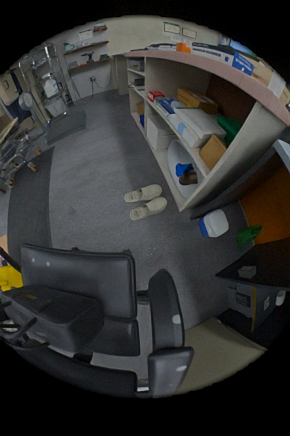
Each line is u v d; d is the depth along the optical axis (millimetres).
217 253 753
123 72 1091
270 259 376
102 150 1054
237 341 187
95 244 793
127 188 921
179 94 621
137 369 363
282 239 423
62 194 918
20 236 786
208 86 561
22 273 284
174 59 200
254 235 603
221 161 329
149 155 1021
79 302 213
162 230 820
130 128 1154
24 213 861
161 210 833
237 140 229
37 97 833
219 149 373
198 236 800
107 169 980
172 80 536
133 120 1208
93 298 265
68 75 873
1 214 865
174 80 536
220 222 637
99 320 213
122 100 1432
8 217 847
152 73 471
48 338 82
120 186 927
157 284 179
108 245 792
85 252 334
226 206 866
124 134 1121
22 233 797
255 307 256
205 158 446
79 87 1207
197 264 737
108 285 291
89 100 1532
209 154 415
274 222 516
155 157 1006
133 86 742
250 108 364
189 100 579
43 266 291
